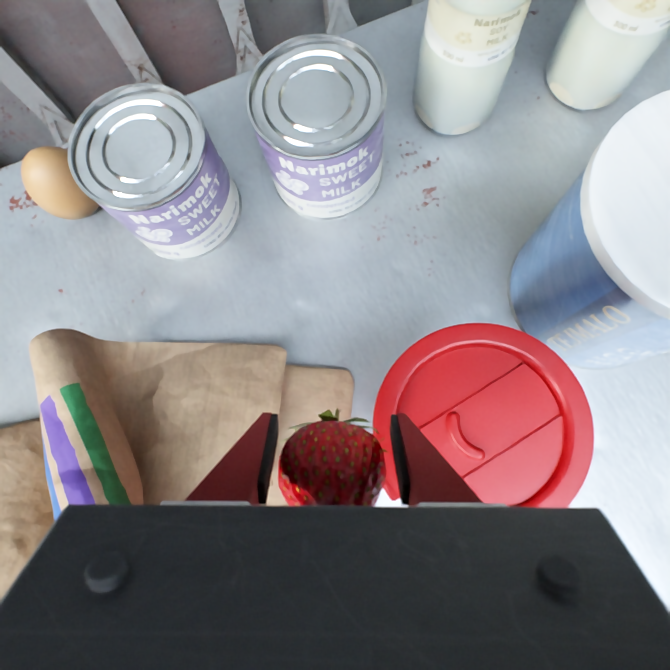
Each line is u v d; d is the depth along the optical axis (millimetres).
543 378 197
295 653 67
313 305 330
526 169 340
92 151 277
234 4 473
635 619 72
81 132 280
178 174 270
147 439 312
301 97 275
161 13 479
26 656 66
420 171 344
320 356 323
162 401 312
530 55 357
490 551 83
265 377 301
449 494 119
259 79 279
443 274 328
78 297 342
